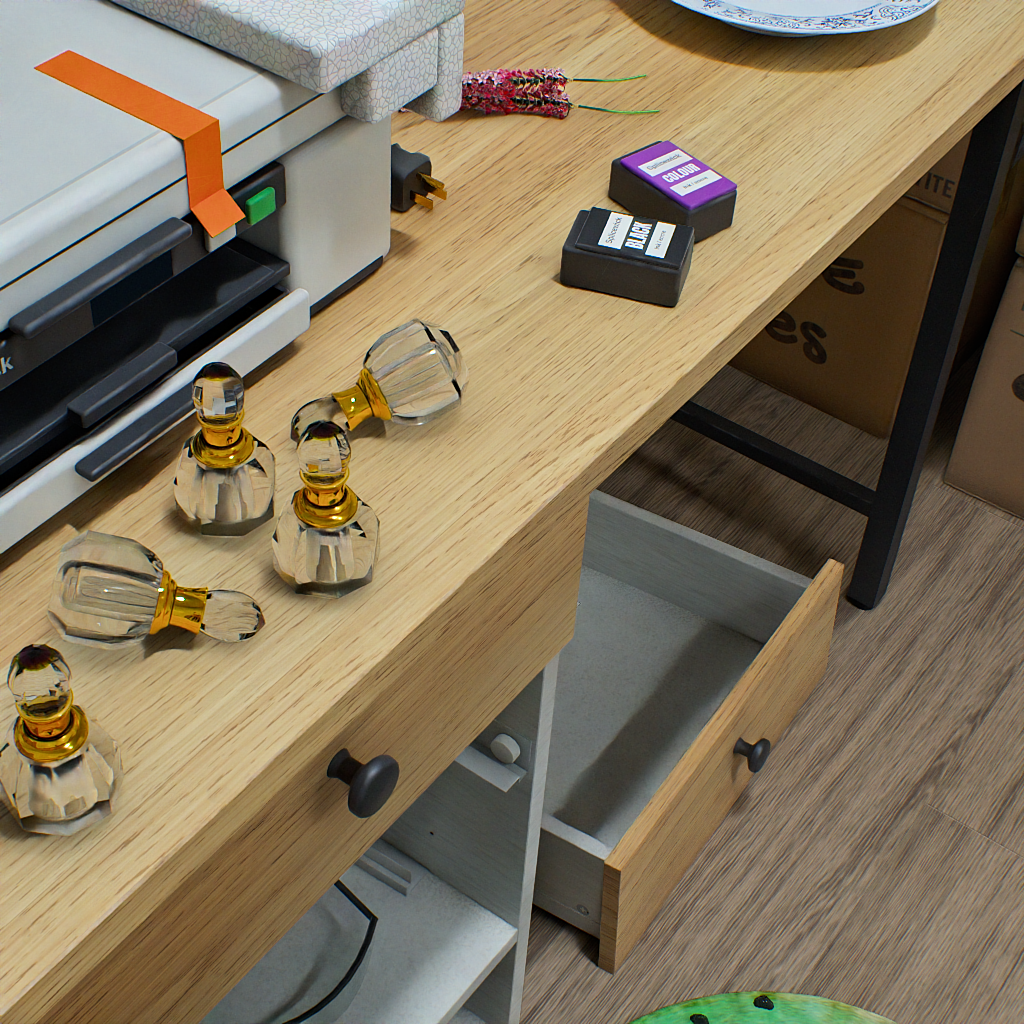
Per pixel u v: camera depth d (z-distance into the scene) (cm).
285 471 82.6
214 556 78.3
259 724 71.5
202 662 73.7
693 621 174.0
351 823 86.0
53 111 76.7
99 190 72.9
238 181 80.4
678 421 181.2
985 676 174.2
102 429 78.4
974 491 192.8
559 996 145.8
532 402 87.2
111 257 74.8
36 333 71.6
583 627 173.5
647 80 110.6
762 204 101.1
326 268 89.7
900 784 163.8
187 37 82.0
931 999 147.3
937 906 154.1
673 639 172.2
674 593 174.8
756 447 176.5
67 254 72.7
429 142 104.0
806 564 184.4
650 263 91.8
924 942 151.3
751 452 177.3
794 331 198.3
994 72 113.9
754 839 158.4
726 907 153.0
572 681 168.1
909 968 149.4
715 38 115.1
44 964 62.9
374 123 83.0
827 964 149.3
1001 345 179.7
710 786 151.4
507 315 92.2
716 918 152.1
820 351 197.4
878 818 160.8
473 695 91.8
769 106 109.1
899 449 164.5
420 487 82.3
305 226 86.4
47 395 77.8
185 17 81.1
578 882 144.7
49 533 78.8
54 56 80.2
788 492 192.4
